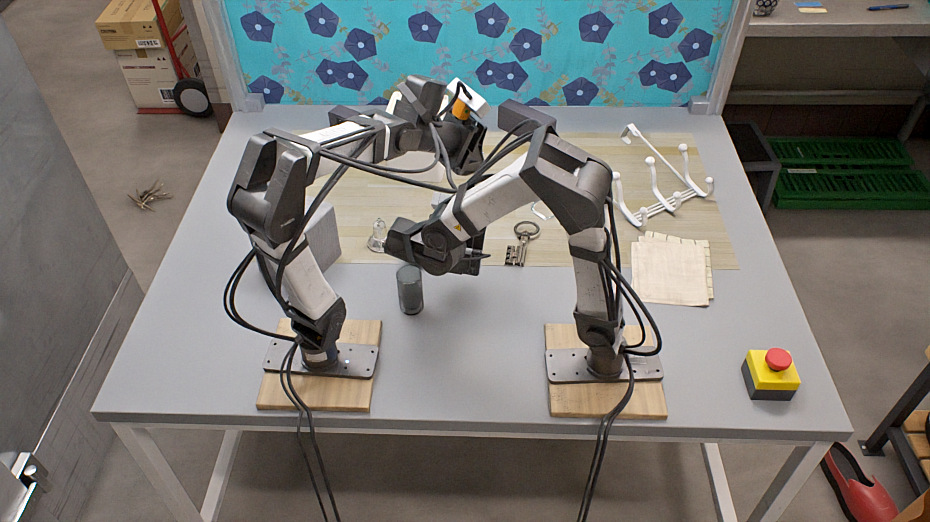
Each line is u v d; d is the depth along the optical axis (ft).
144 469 4.411
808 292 7.812
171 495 4.661
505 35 5.537
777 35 6.339
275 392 3.880
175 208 9.072
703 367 4.005
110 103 10.926
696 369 3.996
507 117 5.617
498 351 4.115
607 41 5.537
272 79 5.914
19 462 5.219
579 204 3.032
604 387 3.861
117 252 6.691
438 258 3.653
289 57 5.758
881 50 8.983
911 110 9.372
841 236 8.449
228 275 4.608
